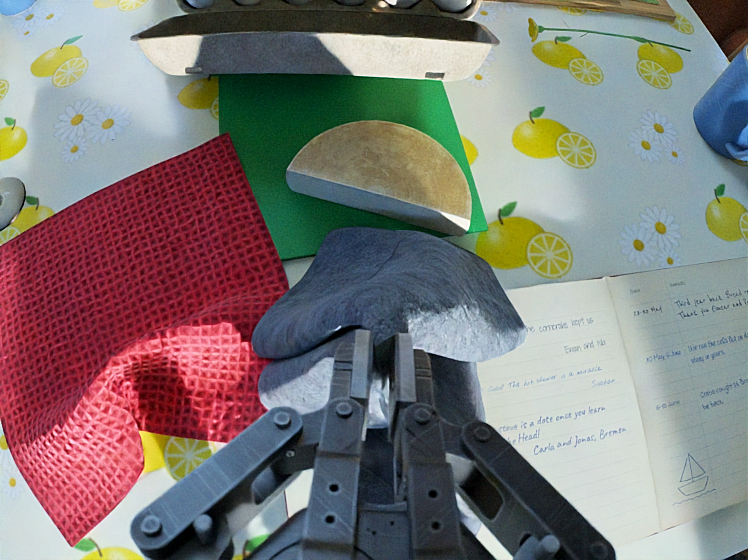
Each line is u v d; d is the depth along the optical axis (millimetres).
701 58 442
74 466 277
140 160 365
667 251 354
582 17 446
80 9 434
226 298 323
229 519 117
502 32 428
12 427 286
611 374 311
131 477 276
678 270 338
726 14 744
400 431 141
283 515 283
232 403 302
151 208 347
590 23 444
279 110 379
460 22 390
